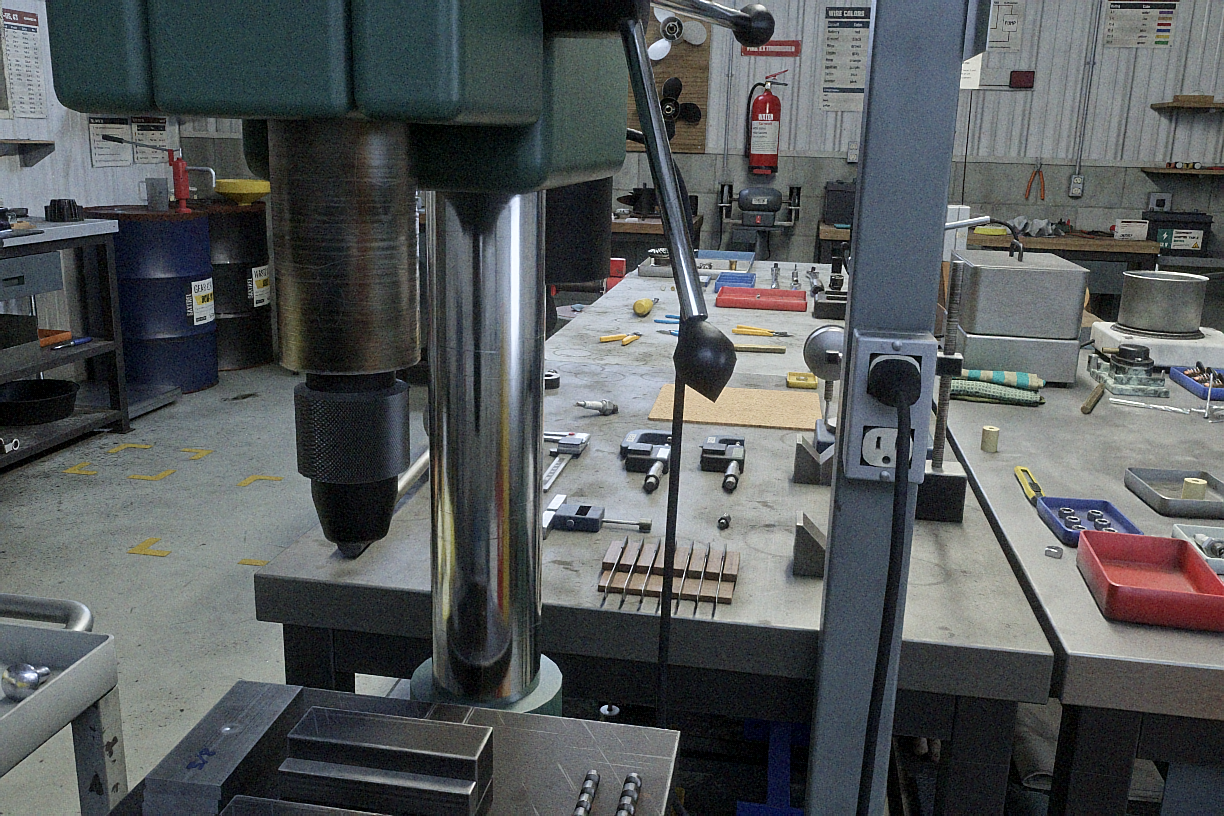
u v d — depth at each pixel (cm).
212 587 306.2
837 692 83.1
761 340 216.7
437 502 67.0
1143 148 523.1
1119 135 522.9
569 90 50.9
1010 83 520.8
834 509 79.8
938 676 88.3
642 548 102.3
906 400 65.4
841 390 79.8
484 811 54.3
